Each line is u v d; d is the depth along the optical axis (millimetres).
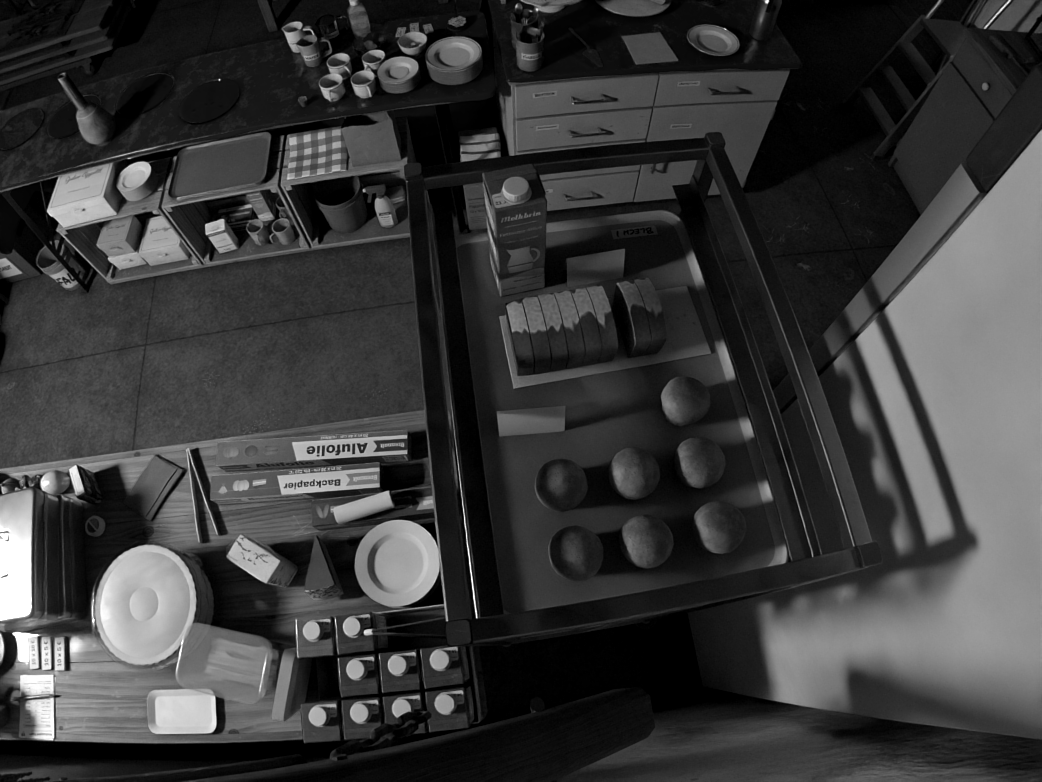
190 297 2482
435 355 683
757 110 2091
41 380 2336
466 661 1072
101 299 2499
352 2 1897
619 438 809
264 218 2554
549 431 813
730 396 829
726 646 1530
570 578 697
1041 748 558
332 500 1261
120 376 2332
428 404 658
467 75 1856
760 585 570
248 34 3281
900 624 757
